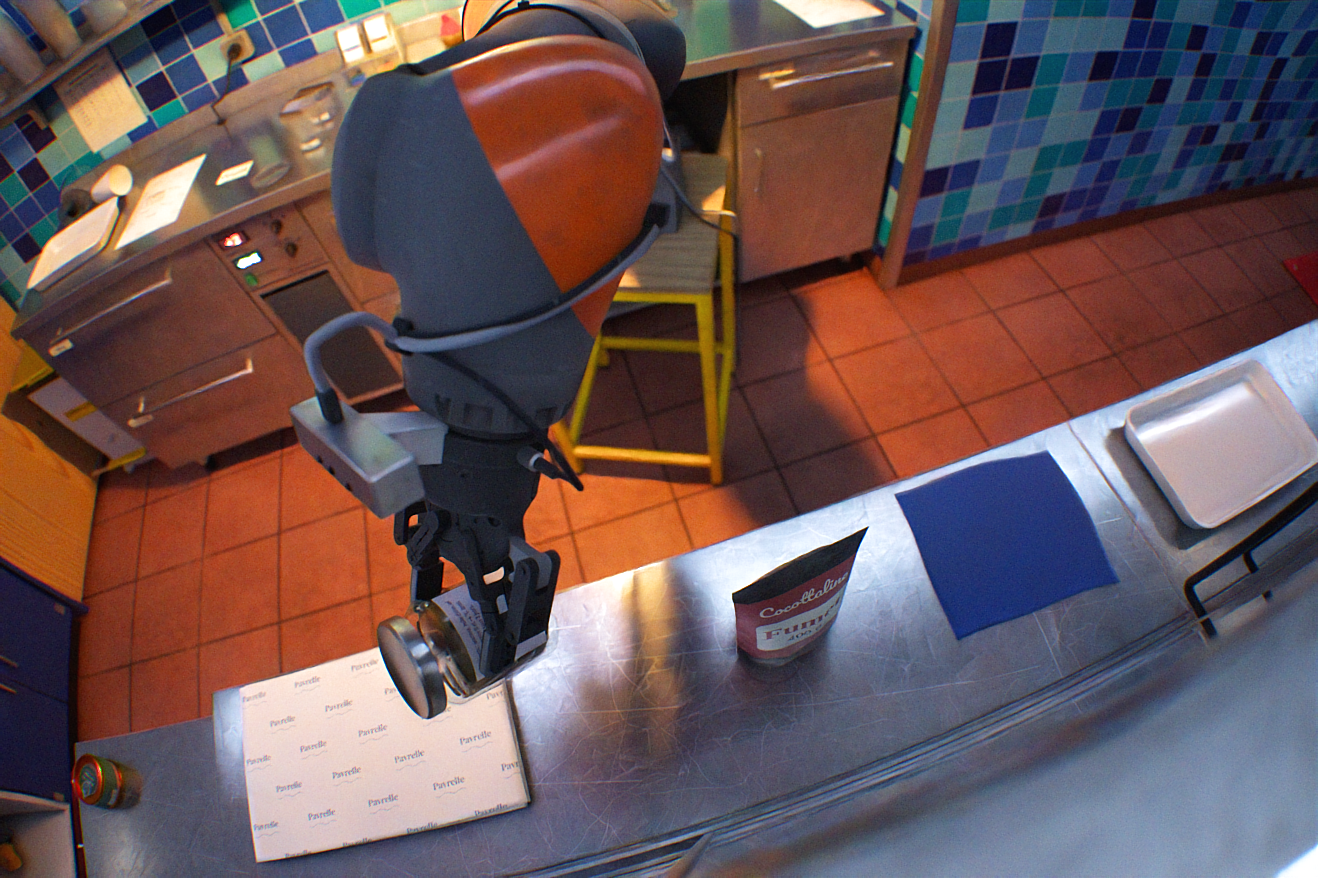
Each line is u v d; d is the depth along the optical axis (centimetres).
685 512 173.2
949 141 160.6
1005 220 194.1
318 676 61.7
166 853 60.2
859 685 57.9
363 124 25.5
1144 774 6.9
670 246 117.4
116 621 172.7
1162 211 212.2
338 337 166.6
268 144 137.1
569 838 53.4
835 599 50.6
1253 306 189.1
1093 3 129.3
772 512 170.4
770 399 189.5
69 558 173.0
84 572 178.8
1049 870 6.5
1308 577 9.8
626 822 53.7
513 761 55.8
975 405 180.7
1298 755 6.4
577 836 53.5
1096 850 6.5
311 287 150.9
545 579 35.6
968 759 53.0
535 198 26.2
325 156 128.5
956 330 195.8
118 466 186.6
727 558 66.1
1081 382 180.7
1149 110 165.5
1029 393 180.7
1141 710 6.6
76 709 155.8
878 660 58.8
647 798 54.7
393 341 30.2
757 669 59.8
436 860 53.1
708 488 176.3
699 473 179.0
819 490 172.2
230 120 150.6
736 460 179.9
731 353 183.2
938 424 178.8
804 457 178.0
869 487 171.0
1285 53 148.5
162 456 178.0
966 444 174.4
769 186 167.3
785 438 181.9
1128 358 183.3
